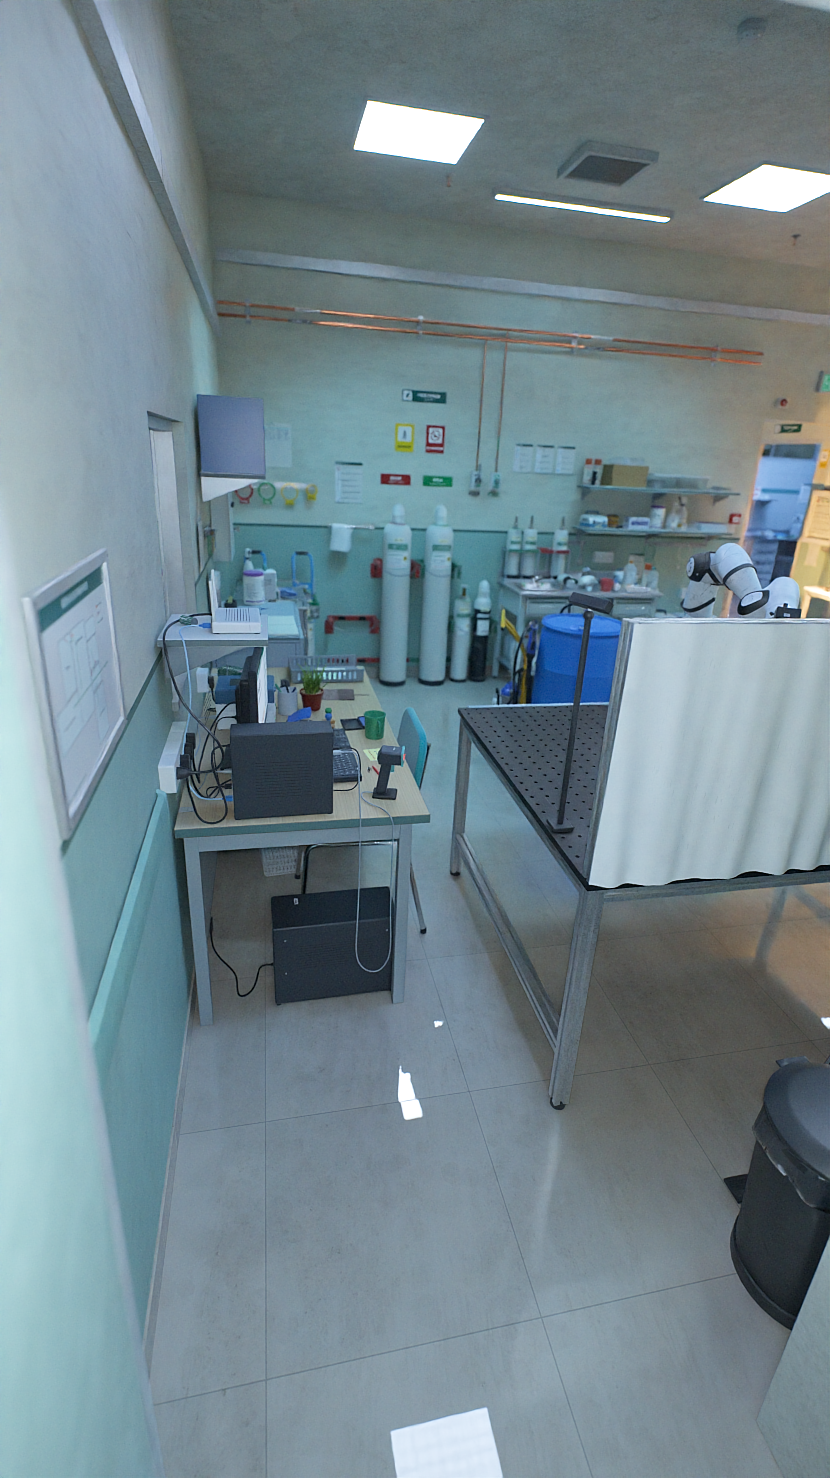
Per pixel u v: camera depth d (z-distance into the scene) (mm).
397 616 5480
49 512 969
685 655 1525
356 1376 1431
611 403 5476
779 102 3051
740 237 4823
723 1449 1352
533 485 5586
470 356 5136
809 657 1603
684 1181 1858
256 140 3701
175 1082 1911
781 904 3080
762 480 10948
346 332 4909
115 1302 609
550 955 2684
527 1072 2164
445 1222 1728
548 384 5324
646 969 2636
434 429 5268
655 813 1666
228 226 4542
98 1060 1041
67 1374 474
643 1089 2126
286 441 5084
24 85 923
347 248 4725
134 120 1603
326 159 3895
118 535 1414
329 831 2102
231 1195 1764
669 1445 1354
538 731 2702
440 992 2470
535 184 4091
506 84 3021
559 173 3844
